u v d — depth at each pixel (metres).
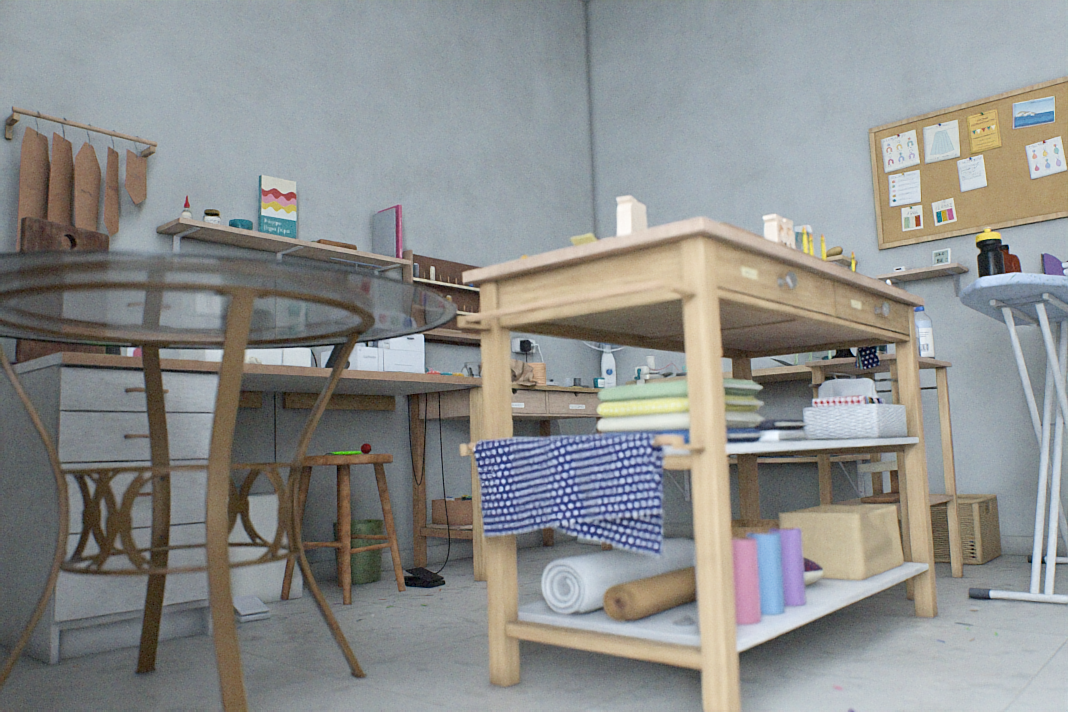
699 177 4.279
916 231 3.534
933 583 2.177
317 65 3.381
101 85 2.719
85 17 2.699
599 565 1.695
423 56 3.834
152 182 2.819
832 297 1.850
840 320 1.872
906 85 3.611
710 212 4.224
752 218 4.066
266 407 3.061
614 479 1.409
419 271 3.679
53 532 1.971
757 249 1.550
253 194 3.105
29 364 2.147
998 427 3.290
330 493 3.231
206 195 2.963
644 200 4.499
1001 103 3.340
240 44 3.123
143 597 2.095
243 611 2.409
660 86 4.475
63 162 2.537
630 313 1.734
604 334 2.047
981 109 3.389
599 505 1.428
